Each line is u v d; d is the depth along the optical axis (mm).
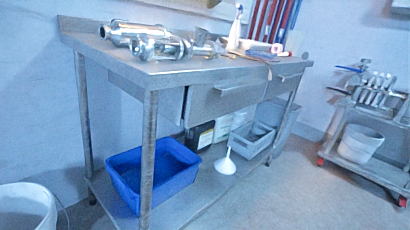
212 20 1345
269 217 1223
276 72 959
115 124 1104
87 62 880
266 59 976
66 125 917
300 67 1167
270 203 1325
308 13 2013
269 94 1002
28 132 819
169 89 618
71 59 831
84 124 904
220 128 1467
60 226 984
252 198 1341
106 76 965
